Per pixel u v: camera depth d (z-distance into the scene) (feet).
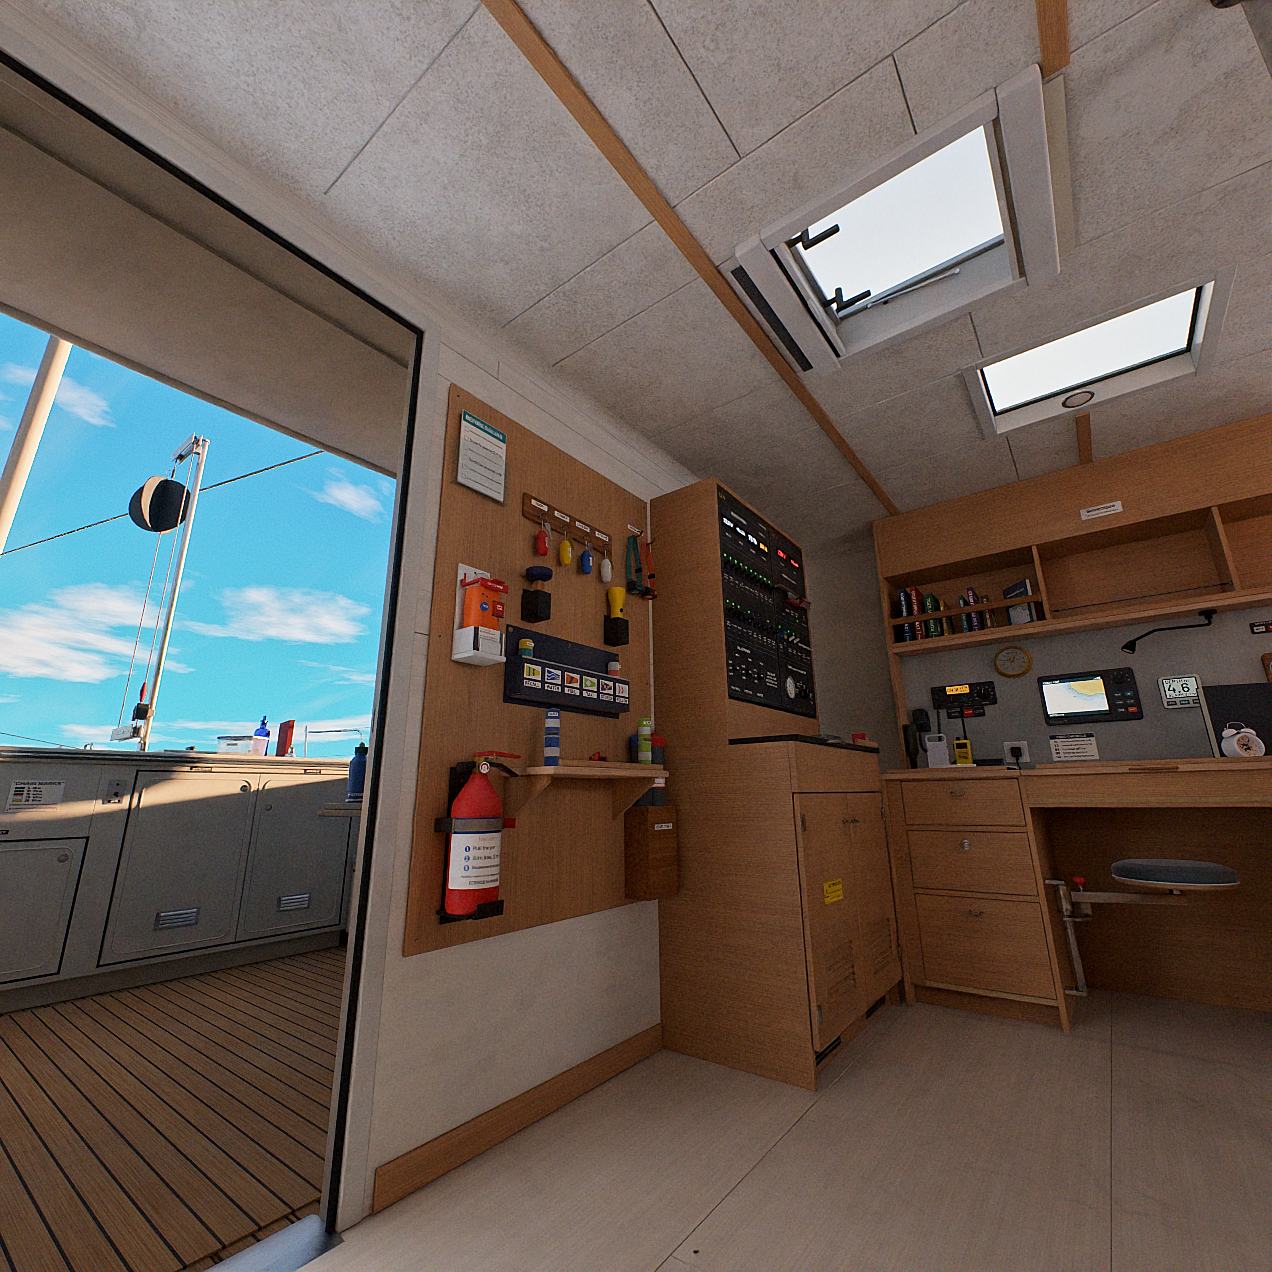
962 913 6.879
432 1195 3.758
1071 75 3.689
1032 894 6.527
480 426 5.292
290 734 10.624
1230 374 6.376
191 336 5.617
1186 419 7.142
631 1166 4.023
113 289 5.087
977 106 3.774
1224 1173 3.858
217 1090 5.137
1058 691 7.984
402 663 4.373
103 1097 5.044
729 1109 4.735
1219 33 3.495
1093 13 3.396
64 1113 4.791
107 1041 6.236
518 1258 3.232
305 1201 3.693
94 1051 5.988
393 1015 3.902
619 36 3.468
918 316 5.520
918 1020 6.527
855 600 10.412
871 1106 4.748
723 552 6.838
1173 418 7.119
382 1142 3.715
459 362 5.353
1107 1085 5.030
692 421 7.041
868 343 5.772
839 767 6.580
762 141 4.036
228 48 3.496
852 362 5.974
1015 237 4.701
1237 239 4.809
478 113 3.846
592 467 6.667
